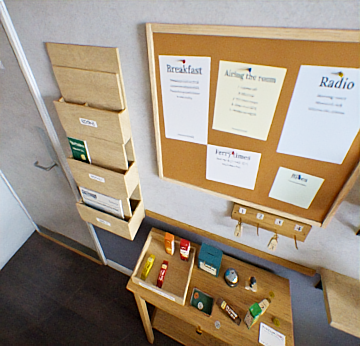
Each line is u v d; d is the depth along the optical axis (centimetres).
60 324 164.5
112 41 73.9
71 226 179.5
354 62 50.6
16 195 192.1
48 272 193.6
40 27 82.9
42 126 116.8
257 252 102.2
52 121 112.7
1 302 177.4
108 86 82.1
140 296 108.4
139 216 117.8
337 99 55.8
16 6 82.1
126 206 106.3
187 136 81.5
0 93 115.7
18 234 208.8
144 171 104.7
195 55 64.2
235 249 109.4
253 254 104.2
